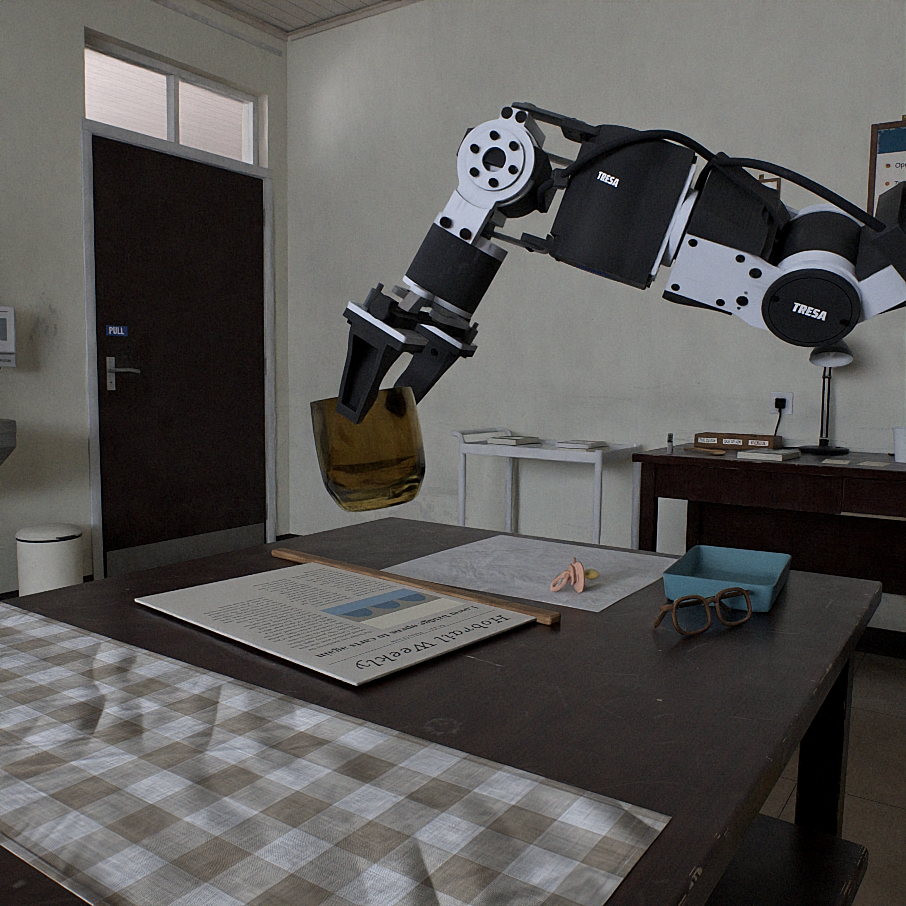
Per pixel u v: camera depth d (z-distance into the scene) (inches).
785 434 123.98
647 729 24.87
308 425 179.86
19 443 133.08
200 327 161.68
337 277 172.00
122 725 24.60
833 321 19.67
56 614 35.92
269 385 177.04
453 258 21.80
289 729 24.53
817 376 120.80
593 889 16.93
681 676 29.34
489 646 32.46
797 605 38.67
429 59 155.05
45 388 136.14
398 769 22.11
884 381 115.79
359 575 42.60
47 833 18.68
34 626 34.04
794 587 42.03
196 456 162.91
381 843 18.56
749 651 32.08
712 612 37.43
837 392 119.41
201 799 20.37
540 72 142.30
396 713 25.90
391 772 21.94
